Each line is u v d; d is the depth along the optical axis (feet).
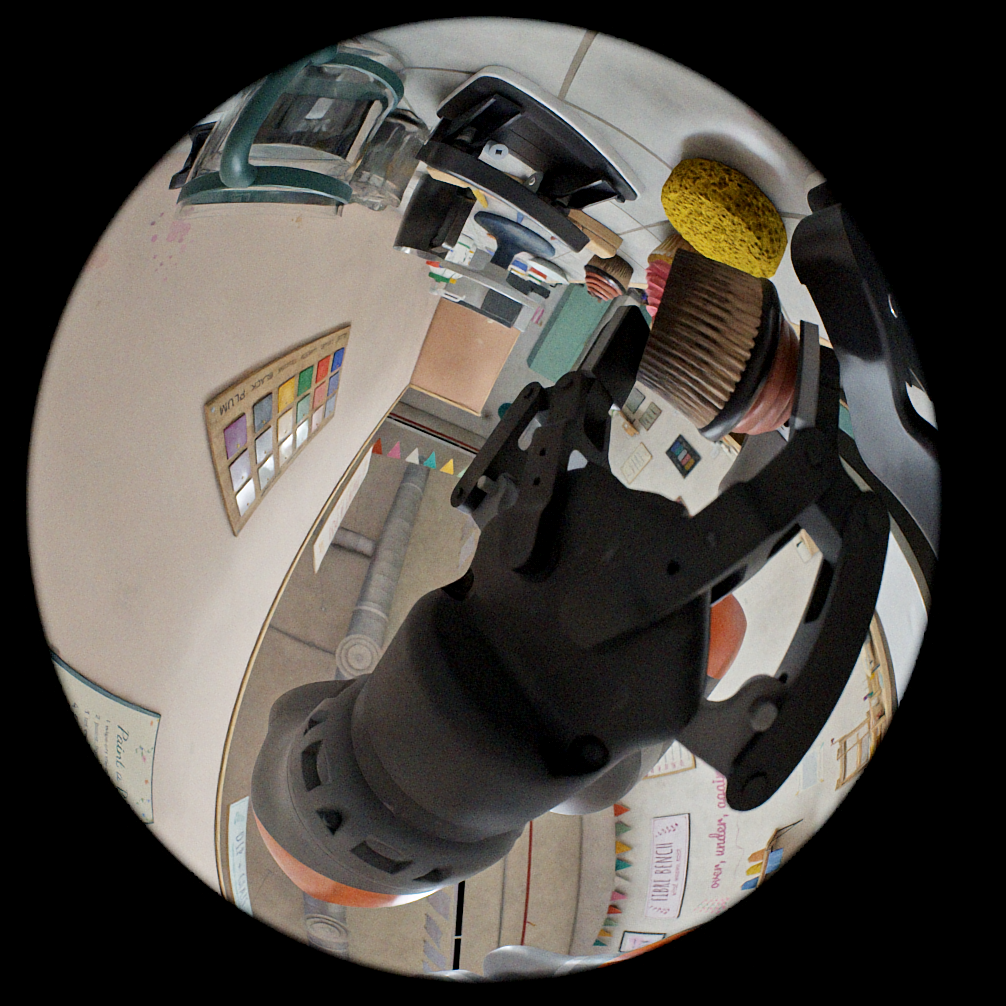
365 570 9.048
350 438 4.530
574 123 0.168
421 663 0.171
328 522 5.484
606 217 0.529
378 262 2.332
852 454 0.424
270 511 2.346
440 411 17.786
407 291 3.858
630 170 0.248
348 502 6.939
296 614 6.884
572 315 12.181
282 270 1.106
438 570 10.453
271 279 1.062
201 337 0.764
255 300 1.036
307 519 3.614
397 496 10.494
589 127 0.173
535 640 0.210
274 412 1.804
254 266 0.858
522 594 0.240
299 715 0.368
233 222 0.508
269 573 2.637
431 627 0.202
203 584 1.334
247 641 2.197
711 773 3.135
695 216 0.198
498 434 0.363
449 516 12.615
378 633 6.770
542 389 0.338
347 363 3.018
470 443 17.638
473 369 8.202
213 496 1.336
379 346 3.946
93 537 0.300
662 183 0.233
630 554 0.182
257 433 1.659
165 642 0.831
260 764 0.243
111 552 0.427
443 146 0.208
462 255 2.375
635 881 2.028
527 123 0.201
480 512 0.368
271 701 4.881
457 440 16.491
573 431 0.265
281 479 2.413
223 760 1.244
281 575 3.048
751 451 1.364
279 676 5.462
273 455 2.032
